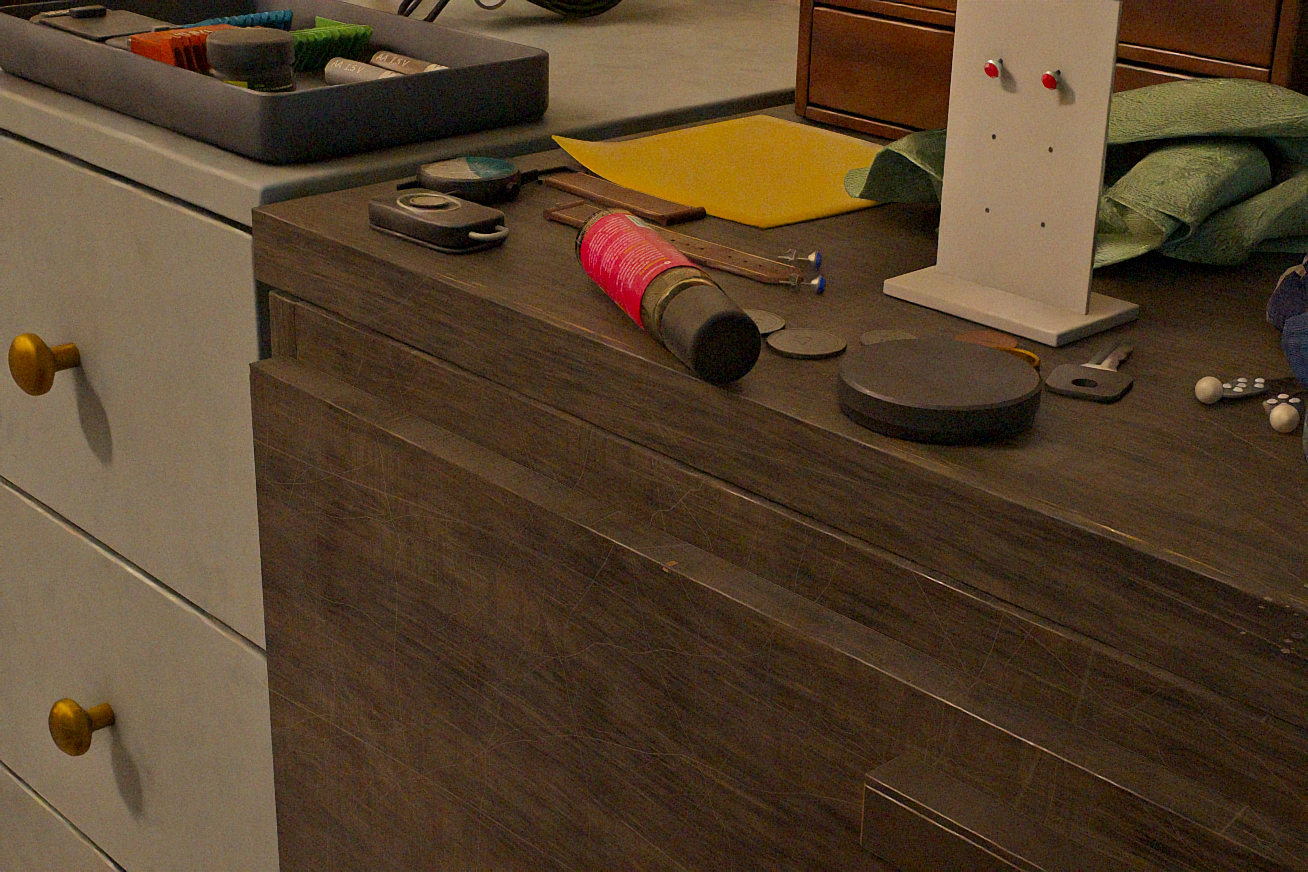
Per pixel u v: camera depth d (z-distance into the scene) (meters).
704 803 0.574
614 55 1.007
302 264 0.705
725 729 0.558
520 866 0.657
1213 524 0.473
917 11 0.811
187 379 0.837
